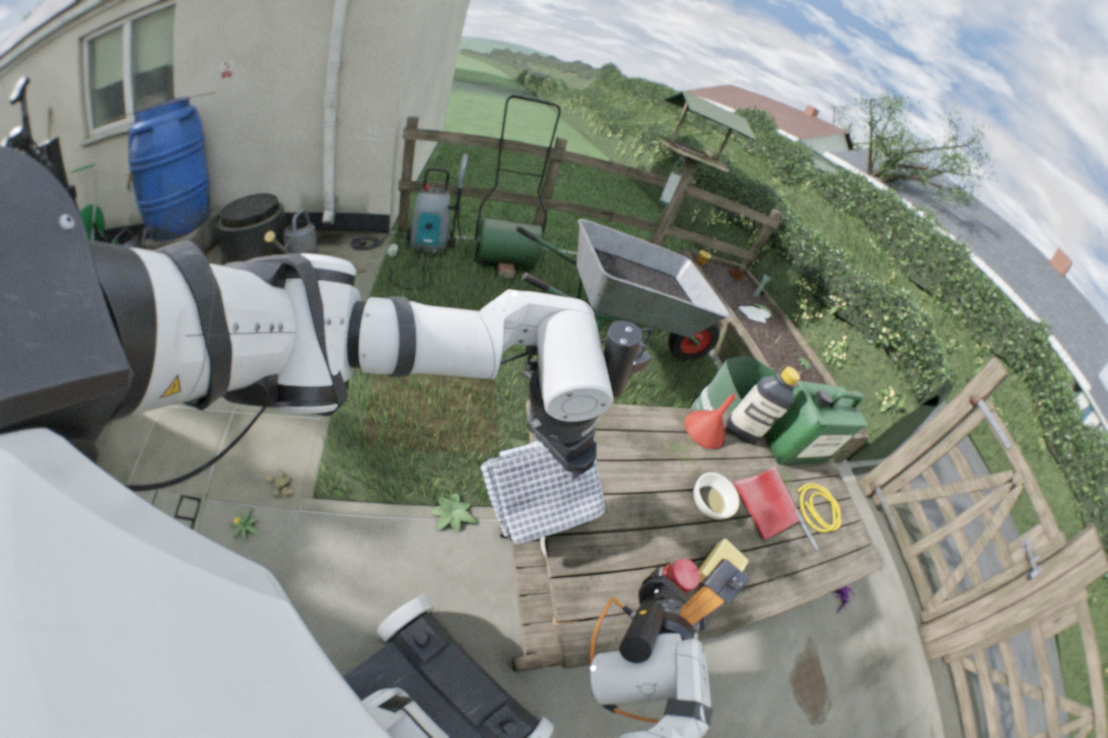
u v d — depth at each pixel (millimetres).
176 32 902
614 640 567
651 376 2222
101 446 987
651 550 699
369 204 2444
